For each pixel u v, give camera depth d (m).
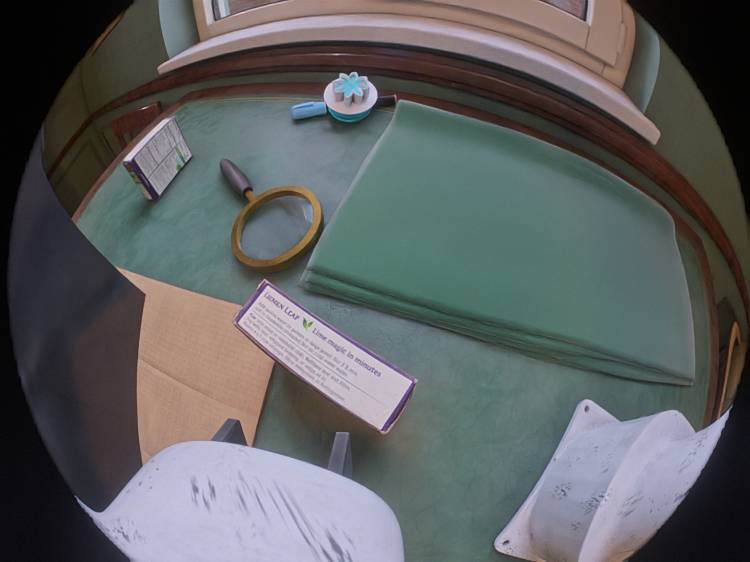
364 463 0.153
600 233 0.230
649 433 0.082
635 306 0.191
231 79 0.447
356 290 0.202
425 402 0.171
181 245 0.232
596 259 0.215
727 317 0.280
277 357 0.114
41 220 0.062
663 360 0.161
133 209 0.265
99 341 0.128
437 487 0.144
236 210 0.250
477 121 0.289
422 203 0.241
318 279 0.207
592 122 0.276
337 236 0.222
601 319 0.186
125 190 0.289
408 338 0.192
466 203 0.242
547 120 0.329
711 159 0.134
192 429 0.152
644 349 0.169
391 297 0.200
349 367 0.112
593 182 0.263
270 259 0.207
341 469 0.064
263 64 0.387
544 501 0.116
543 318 0.188
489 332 0.186
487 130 0.286
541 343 0.181
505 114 0.356
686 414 0.130
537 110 0.317
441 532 0.127
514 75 0.288
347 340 0.117
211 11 0.360
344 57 0.348
